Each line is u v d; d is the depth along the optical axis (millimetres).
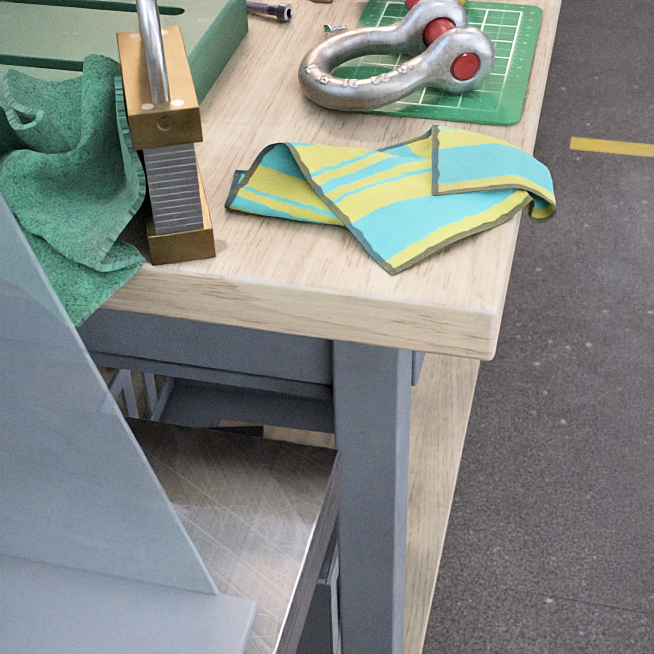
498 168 644
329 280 592
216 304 613
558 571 1540
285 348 703
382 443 724
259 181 647
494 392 1816
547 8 843
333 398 710
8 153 646
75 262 604
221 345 715
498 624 1476
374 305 587
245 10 812
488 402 1799
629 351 1885
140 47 601
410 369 726
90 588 555
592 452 1709
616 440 1727
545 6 846
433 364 1508
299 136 708
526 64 769
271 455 632
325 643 1091
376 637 866
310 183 633
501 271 595
